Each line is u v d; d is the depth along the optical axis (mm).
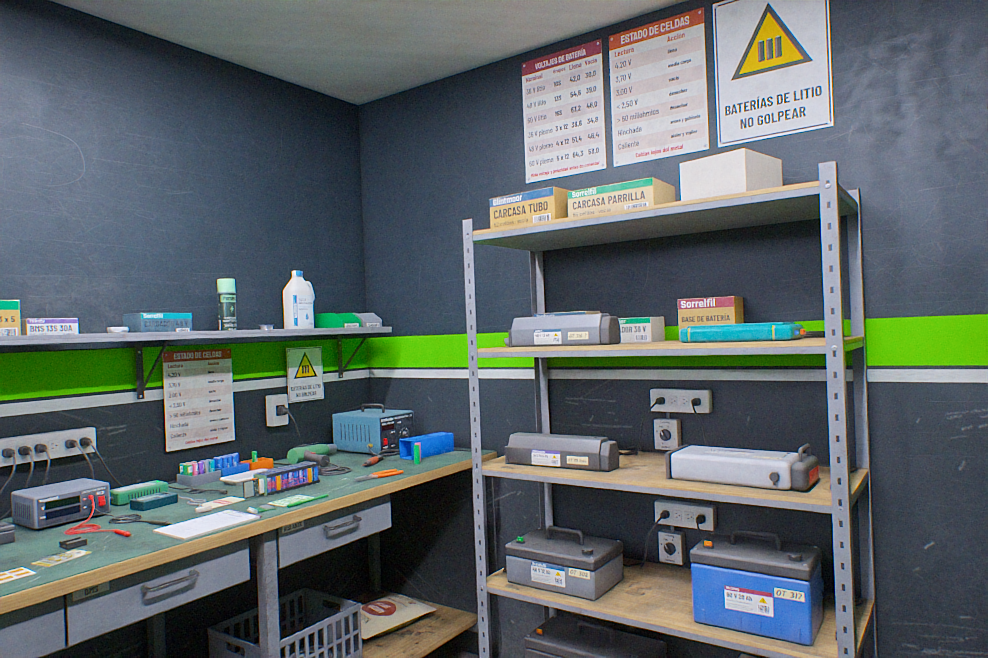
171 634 2318
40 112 2039
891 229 1915
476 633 2796
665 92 2280
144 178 2292
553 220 2019
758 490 1733
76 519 1834
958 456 1838
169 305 2350
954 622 1852
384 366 3060
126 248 2235
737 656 2190
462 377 2806
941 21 1837
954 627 1852
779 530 2106
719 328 1821
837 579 1598
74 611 1452
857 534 1983
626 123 2362
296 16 2236
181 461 2367
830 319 1593
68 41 2110
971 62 1801
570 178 2496
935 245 1857
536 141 2573
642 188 1968
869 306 1951
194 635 2386
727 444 2192
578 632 2196
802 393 2059
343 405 2986
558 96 2514
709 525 2186
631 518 2389
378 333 3077
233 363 2546
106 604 1506
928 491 1879
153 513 1904
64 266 2080
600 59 2413
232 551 1765
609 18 2340
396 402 3023
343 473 2348
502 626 2720
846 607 1588
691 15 2223
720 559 1791
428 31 2385
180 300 2383
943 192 1843
